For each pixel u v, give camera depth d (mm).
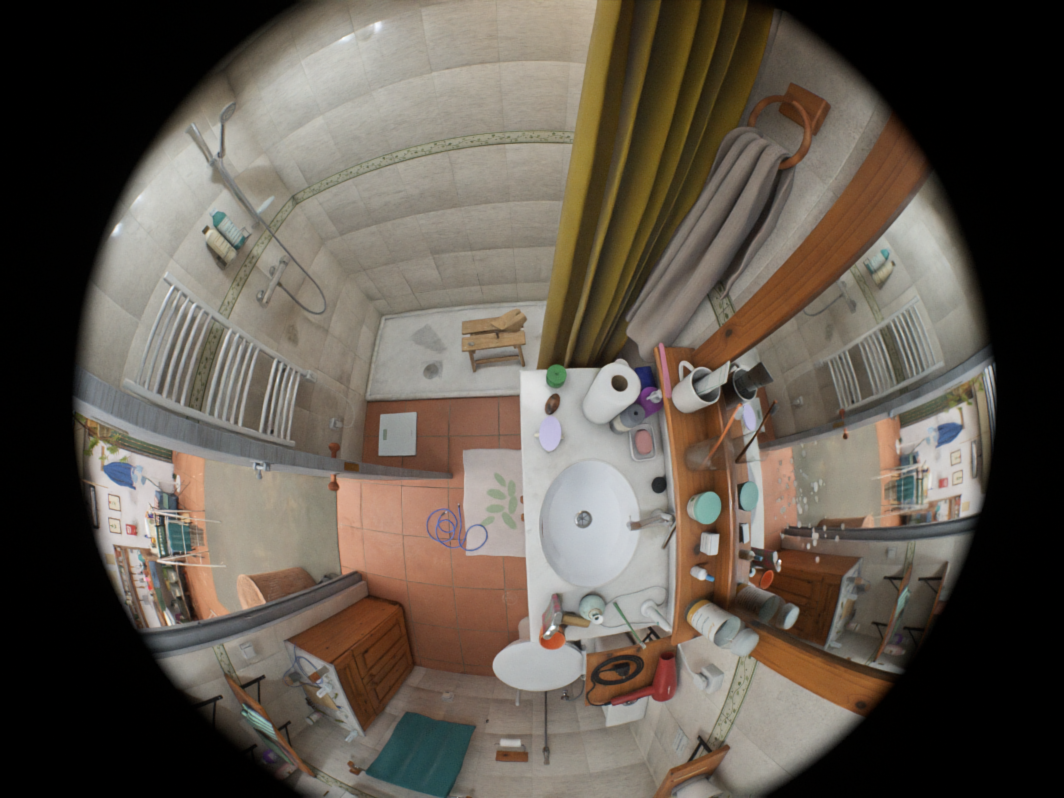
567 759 380
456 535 1449
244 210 450
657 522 638
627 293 759
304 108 312
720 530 440
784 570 245
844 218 113
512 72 449
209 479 1400
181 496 1237
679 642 375
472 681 1039
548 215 1178
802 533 232
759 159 183
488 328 1546
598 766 306
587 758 372
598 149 380
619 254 588
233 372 560
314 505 1453
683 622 393
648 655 497
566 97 562
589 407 719
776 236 267
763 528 326
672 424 535
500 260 1489
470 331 1541
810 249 193
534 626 610
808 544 213
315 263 1044
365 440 1620
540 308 1896
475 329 1545
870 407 140
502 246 1379
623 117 264
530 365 1756
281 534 1347
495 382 1720
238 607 960
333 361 1318
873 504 114
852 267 136
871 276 108
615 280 672
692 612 375
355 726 328
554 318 935
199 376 417
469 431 1648
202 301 361
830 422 211
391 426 1626
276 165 491
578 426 802
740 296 404
